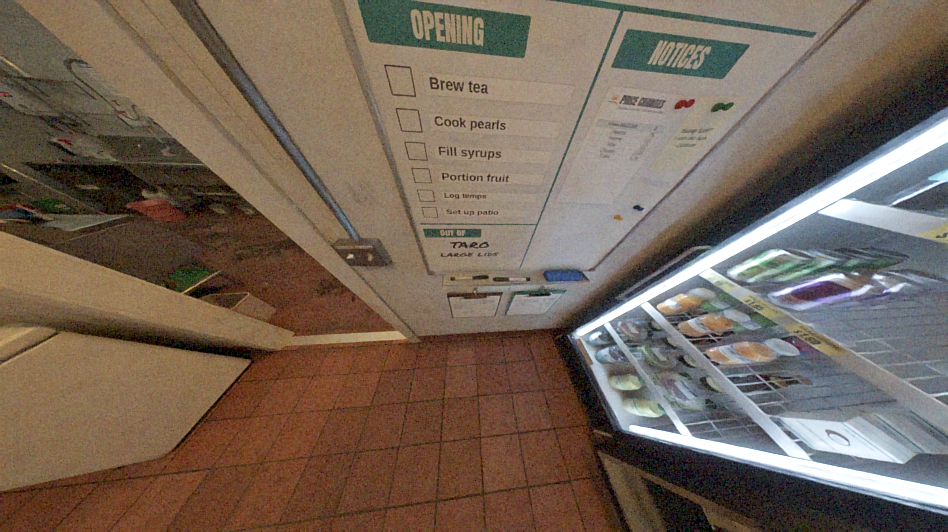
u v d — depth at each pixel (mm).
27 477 559
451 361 1233
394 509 751
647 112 281
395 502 765
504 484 819
